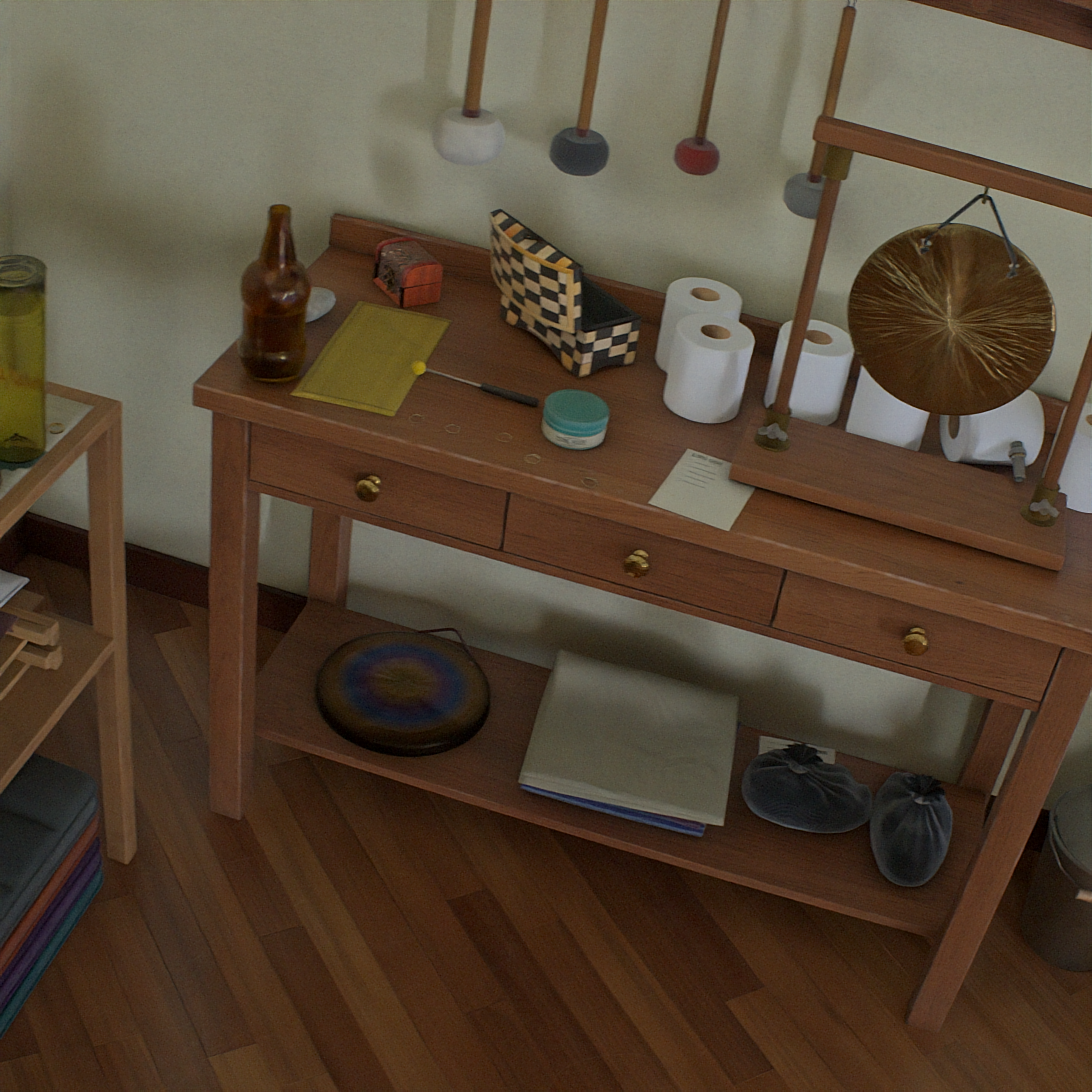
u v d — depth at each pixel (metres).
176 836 2.560
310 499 2.218
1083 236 2.191
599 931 2.517
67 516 3.024
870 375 2.056
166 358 2.761
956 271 1.942
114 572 2.171
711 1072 2.316
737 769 2.620
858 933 2.572
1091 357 1.941
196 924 2.420
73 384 2.852
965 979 2.512
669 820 2.473
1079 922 2.469
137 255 2.666
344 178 2.482
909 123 2.183
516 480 2.075
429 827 2.653
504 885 2.571
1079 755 2.649
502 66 2.312
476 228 2.464
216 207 2.574
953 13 2.082
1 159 2.608
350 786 2.705
